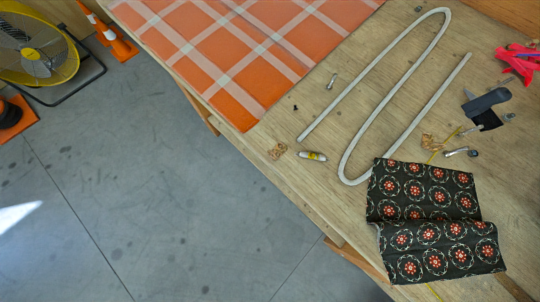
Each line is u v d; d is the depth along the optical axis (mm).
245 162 1299
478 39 467
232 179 1262
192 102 950
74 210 1199
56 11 1415
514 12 457
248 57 435
